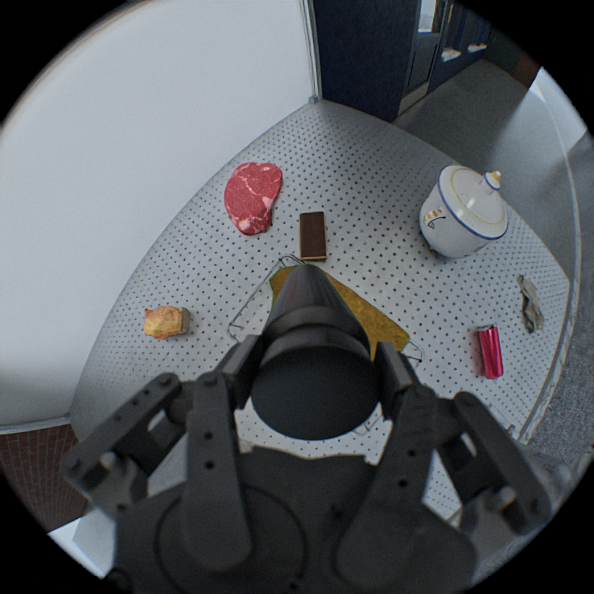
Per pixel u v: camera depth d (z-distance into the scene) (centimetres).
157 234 59.0
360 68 70.9
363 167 54.1
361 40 52.2
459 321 42.4
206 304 52.6
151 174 43.7
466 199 28.3
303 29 32.5
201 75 31.4
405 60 81.9
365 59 66.1
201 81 32.9
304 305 11.5
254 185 55.8
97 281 48.0
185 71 27.7
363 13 35.2
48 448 49.9
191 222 58.8
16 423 24.6
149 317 50.8
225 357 9.7
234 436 5.6
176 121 37.8
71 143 20.3
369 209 51.2
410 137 54.6
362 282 47.9
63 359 45.7
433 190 35.7
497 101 144.1
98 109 20.1
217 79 35.3
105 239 43.5
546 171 112.4
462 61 139.5
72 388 53.5
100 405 52.3
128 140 31.7
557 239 100.6
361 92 89.4
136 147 34.7
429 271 46.5
